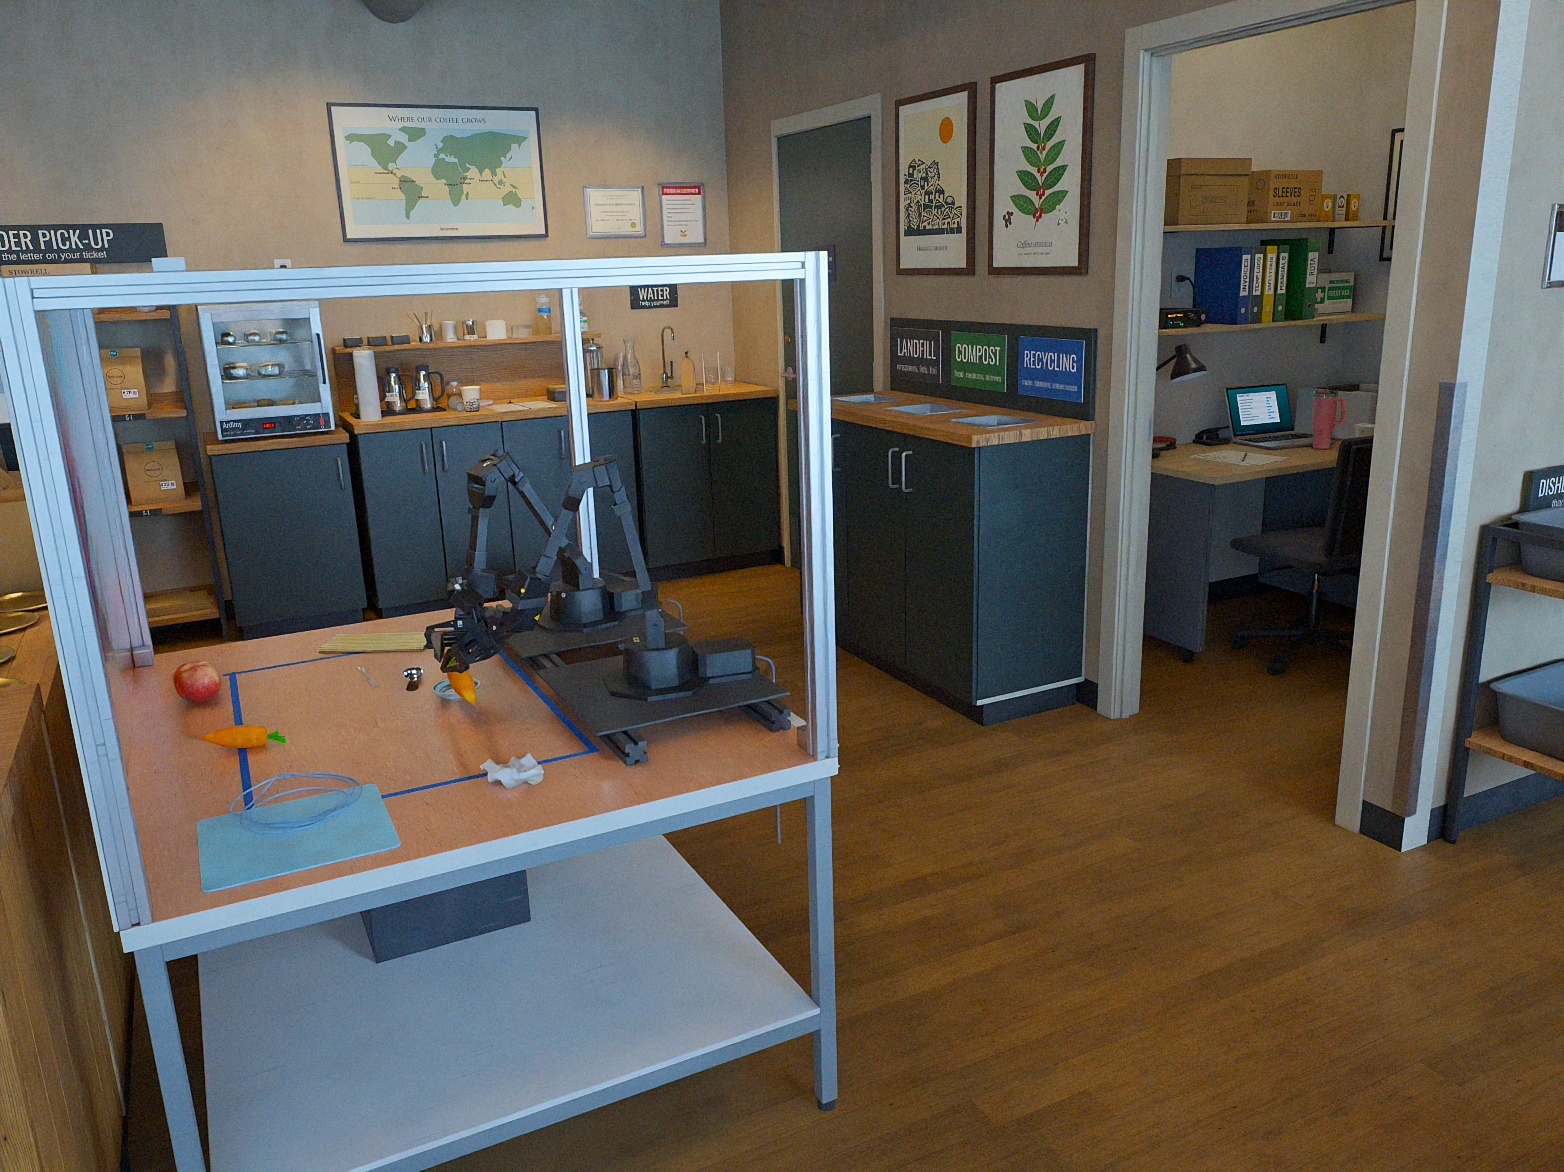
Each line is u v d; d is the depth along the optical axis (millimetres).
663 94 5887
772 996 2201
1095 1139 2136
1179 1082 2274
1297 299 4806
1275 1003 2500
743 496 5990
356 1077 2017
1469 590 2976
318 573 5196
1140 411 3761
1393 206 4972
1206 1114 2188
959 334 4460
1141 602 3965
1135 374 3733
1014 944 2743
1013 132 4027
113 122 4894
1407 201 2803
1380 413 2948
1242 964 2639
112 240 4964
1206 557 4395
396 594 5318
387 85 5323
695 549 5935
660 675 2234
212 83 5020
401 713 2307
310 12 5124
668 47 5847
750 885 3040
